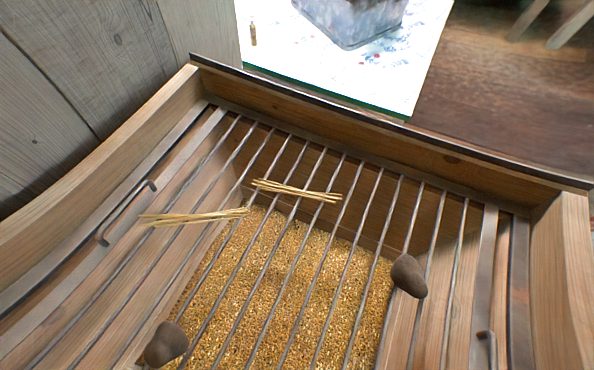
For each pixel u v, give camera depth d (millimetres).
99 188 590
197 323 623
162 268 648
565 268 519
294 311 639
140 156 655
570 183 596
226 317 626
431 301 630
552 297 521
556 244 553
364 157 693
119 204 605
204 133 701
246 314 632
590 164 1967
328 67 1175
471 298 594
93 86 627
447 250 680
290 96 694
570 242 542
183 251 679
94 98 637
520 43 2574
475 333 514
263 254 705
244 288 662
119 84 676
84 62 598
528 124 2126
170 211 674
